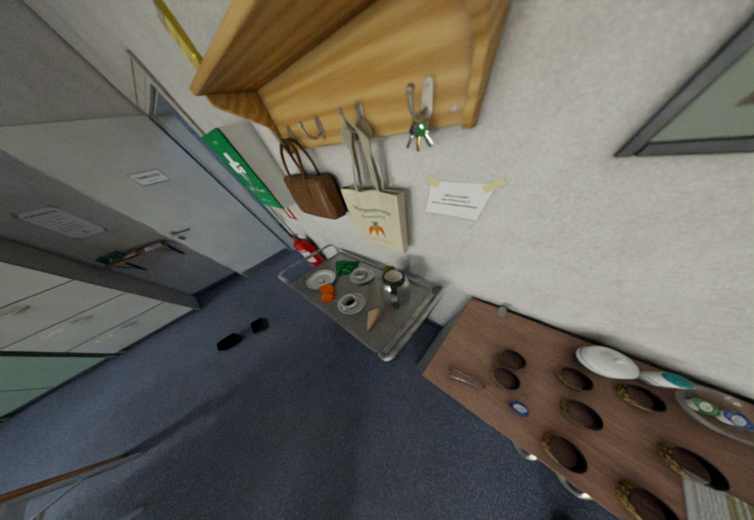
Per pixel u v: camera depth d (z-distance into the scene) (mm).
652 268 295
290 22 230
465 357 534
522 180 299
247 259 2229
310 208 688
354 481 850
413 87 233
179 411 1228
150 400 1322
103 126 1110
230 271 2418
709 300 285
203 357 1534
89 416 1307
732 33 140
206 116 776
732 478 312
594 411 390
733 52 140
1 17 896
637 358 475
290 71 366
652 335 394
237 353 1507
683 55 156
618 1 154
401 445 917
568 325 526
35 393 1415
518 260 439
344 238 1020
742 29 133
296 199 707
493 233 417
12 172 1103
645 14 152
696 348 361
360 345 1376
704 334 331
